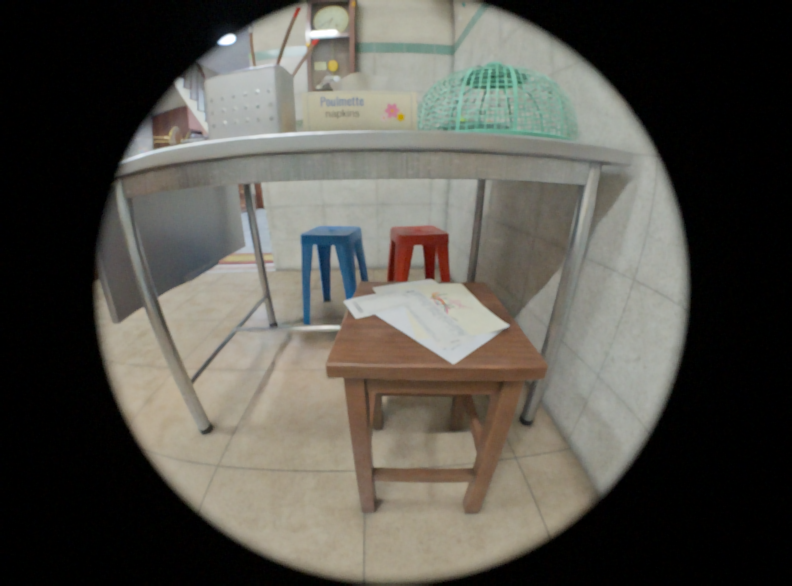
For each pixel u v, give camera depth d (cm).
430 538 47.4
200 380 90.3
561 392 70.6
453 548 45.1
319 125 40.6
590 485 53.5
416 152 44.7
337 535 47.9
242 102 39.1
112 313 49.2
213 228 90.3
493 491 56.2
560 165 46.3
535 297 84.7
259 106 39.3
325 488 57.7
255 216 106.6
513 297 99.7
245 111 39.7
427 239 112.0
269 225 192.2
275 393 86.5
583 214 49.7
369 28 145.5
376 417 71.8
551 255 75.5
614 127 47.5
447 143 40.7
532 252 85.7
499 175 46.7
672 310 37.9
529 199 85.8
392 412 79.8
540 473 59.2
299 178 45.3
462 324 42.1
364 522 50.7
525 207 88.7
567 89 60.3
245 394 85.3
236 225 106.8
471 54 124.3
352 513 52.5
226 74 37.0
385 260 207.5
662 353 39.7
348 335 39.8
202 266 83.6
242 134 41.1
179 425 70.9
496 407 38.4
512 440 69.0
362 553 44.6
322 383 91.5
